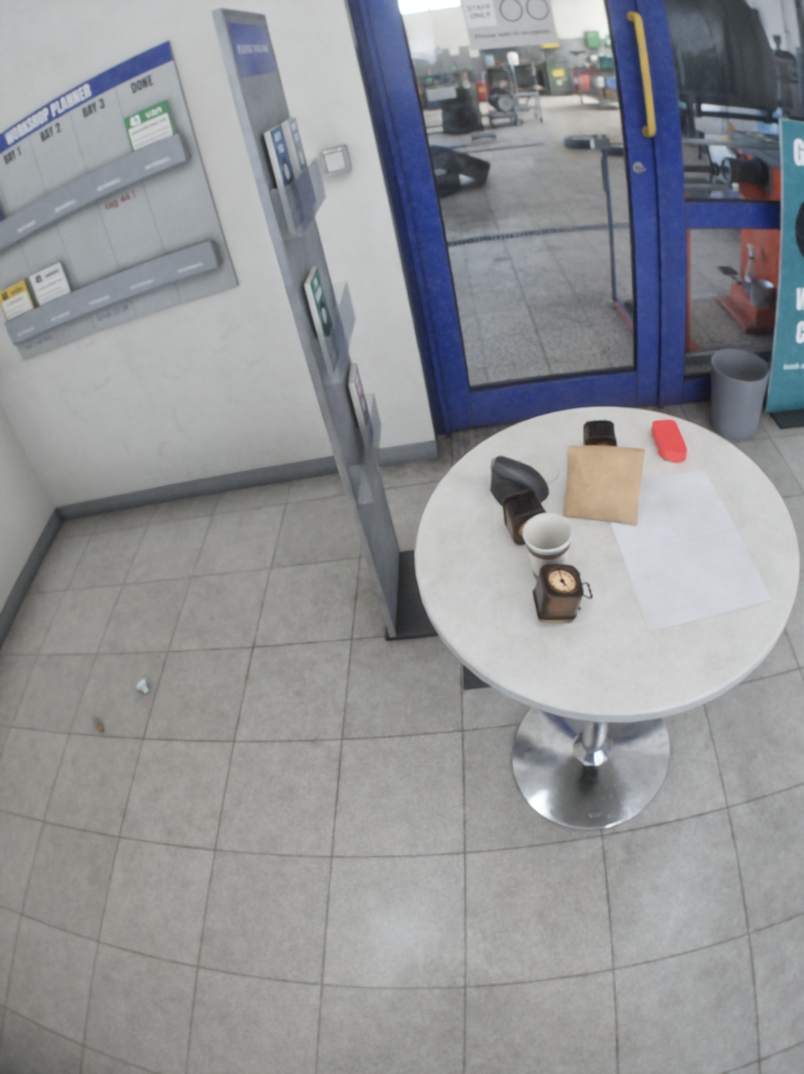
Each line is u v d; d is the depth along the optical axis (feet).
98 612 7.129
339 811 4.760
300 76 5.000
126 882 4.433
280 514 7.773
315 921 4.052
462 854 4.287
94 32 4.405
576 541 3.095
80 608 7.254
